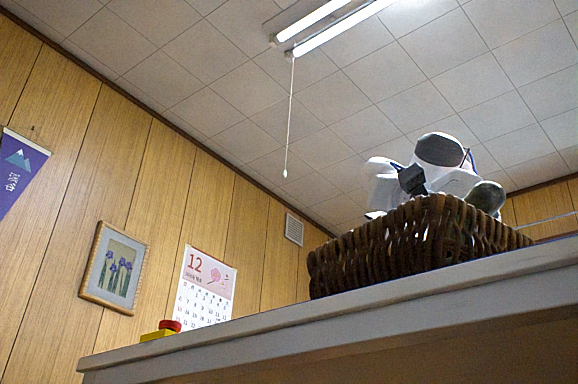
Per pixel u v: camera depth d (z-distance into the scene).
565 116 2.808
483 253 0.716
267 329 0.674
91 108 2.655
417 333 0.550
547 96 2.697
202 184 3.094
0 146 2.238
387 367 0.778
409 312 0.562
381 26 2.400
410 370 0.783
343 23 2.310
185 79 2.749
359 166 3.276
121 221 2.583
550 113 2.796
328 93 2.770
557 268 0.487
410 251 0.713
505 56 2.501
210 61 2.636
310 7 2.309
